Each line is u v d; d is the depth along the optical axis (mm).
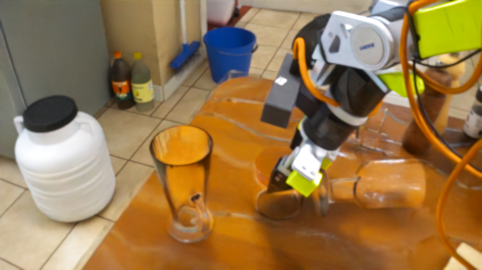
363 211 580
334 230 553
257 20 3063
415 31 319
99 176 1441
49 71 1627
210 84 2306
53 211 1421
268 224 563
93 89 1956
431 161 666
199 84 2306
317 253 523
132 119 2040
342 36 384
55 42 1619
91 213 1482
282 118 424
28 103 1549
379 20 352
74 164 1326
